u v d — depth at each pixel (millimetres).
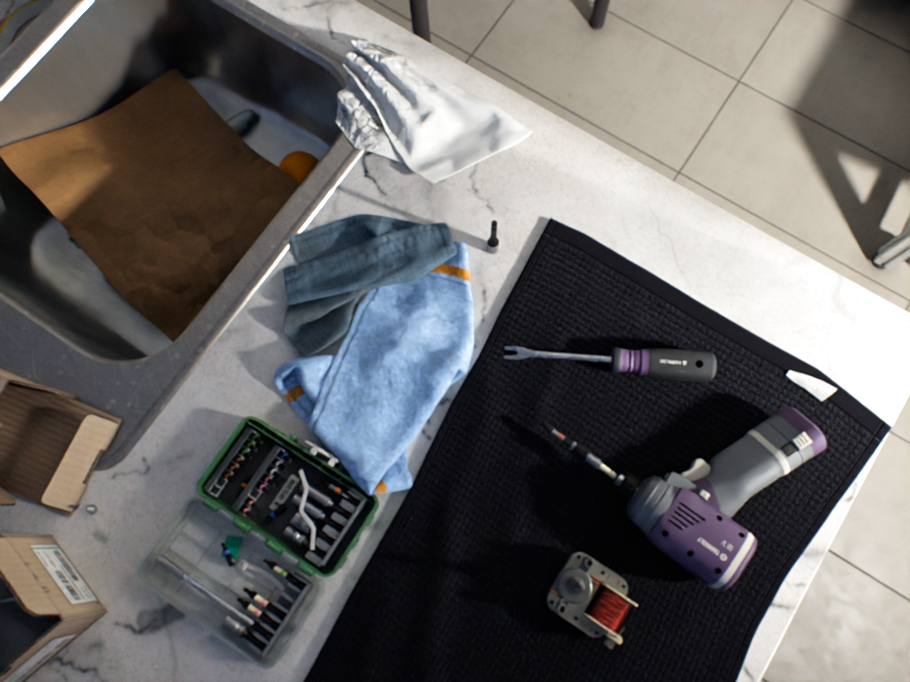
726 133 1934
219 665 755
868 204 1882
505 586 767
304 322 839
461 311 838
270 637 748
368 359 818
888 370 833
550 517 788
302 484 785
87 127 1039
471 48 2001
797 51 1997
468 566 775
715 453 805
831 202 1884
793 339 842
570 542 781
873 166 1909
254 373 832
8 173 993
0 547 683
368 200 887
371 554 782
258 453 806
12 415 814
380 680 746
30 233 1072
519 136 896
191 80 1148
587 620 737
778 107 1953
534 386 822
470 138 904
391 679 747
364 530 788
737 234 875
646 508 742
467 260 853
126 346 1032
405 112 895
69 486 787
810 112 1949
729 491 748
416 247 852
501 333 838
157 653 758
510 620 761
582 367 830
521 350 827
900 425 1738
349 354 824
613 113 1950
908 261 1843
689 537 726
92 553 783
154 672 753
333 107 1019
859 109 1951
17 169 967
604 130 1939
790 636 1621
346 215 882
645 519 744
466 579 772
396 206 884
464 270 848
